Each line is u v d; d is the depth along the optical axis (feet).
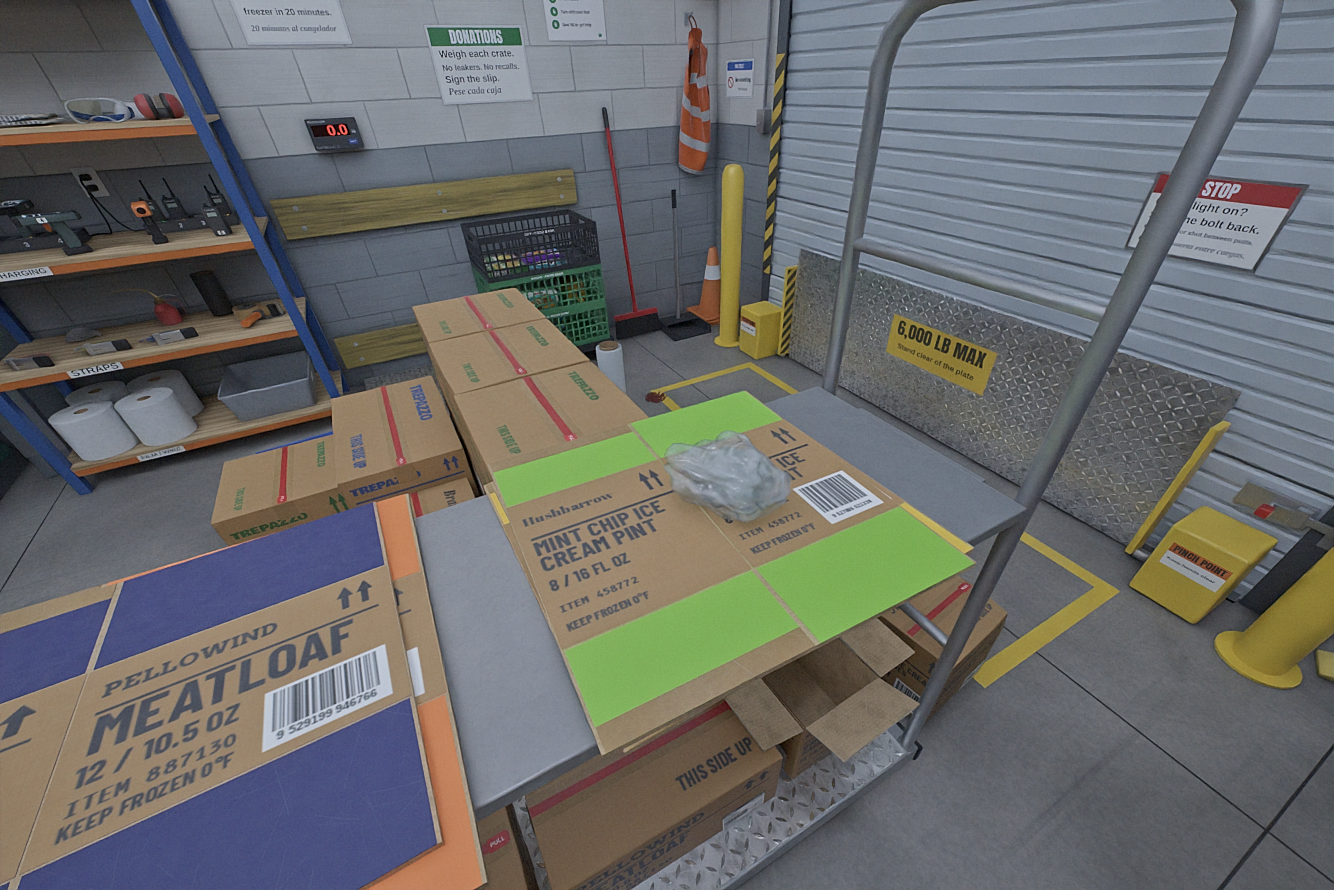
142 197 7.392
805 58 8.115
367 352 9.709
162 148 7.243
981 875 3.699
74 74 6.562
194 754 1.441
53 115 6.149
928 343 7.513
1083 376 1.904
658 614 1.772
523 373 4.043
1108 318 1.782
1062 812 3.995
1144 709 4.608
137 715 1.537
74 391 7.860
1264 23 1.301
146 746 1.463
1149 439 5.552
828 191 8.540
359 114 8.042
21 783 1.394
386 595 1.871
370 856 1.239
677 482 2.342
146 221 6.539
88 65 6.578
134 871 1.229
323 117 7.864
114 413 7.489
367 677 1.614
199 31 6.865
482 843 2.868
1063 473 6.453
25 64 6.349
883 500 2.204
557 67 8.949
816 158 8.552
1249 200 4.555
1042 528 6.432
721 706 3.351
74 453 7.627
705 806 2.909
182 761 1.427
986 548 6.194
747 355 10.611
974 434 7.350
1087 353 1.877
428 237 9.334
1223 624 5.273
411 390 5.537
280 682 1.609
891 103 7.142
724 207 9.490
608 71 9.344
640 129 10.107
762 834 3.272
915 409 8.102
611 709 1.510
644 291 11.947
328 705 1.544
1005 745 4.399
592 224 9.061
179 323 7.927
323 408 8.488
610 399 3.681
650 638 1.697
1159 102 4.872
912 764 4.301
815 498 2.227
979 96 6.171
